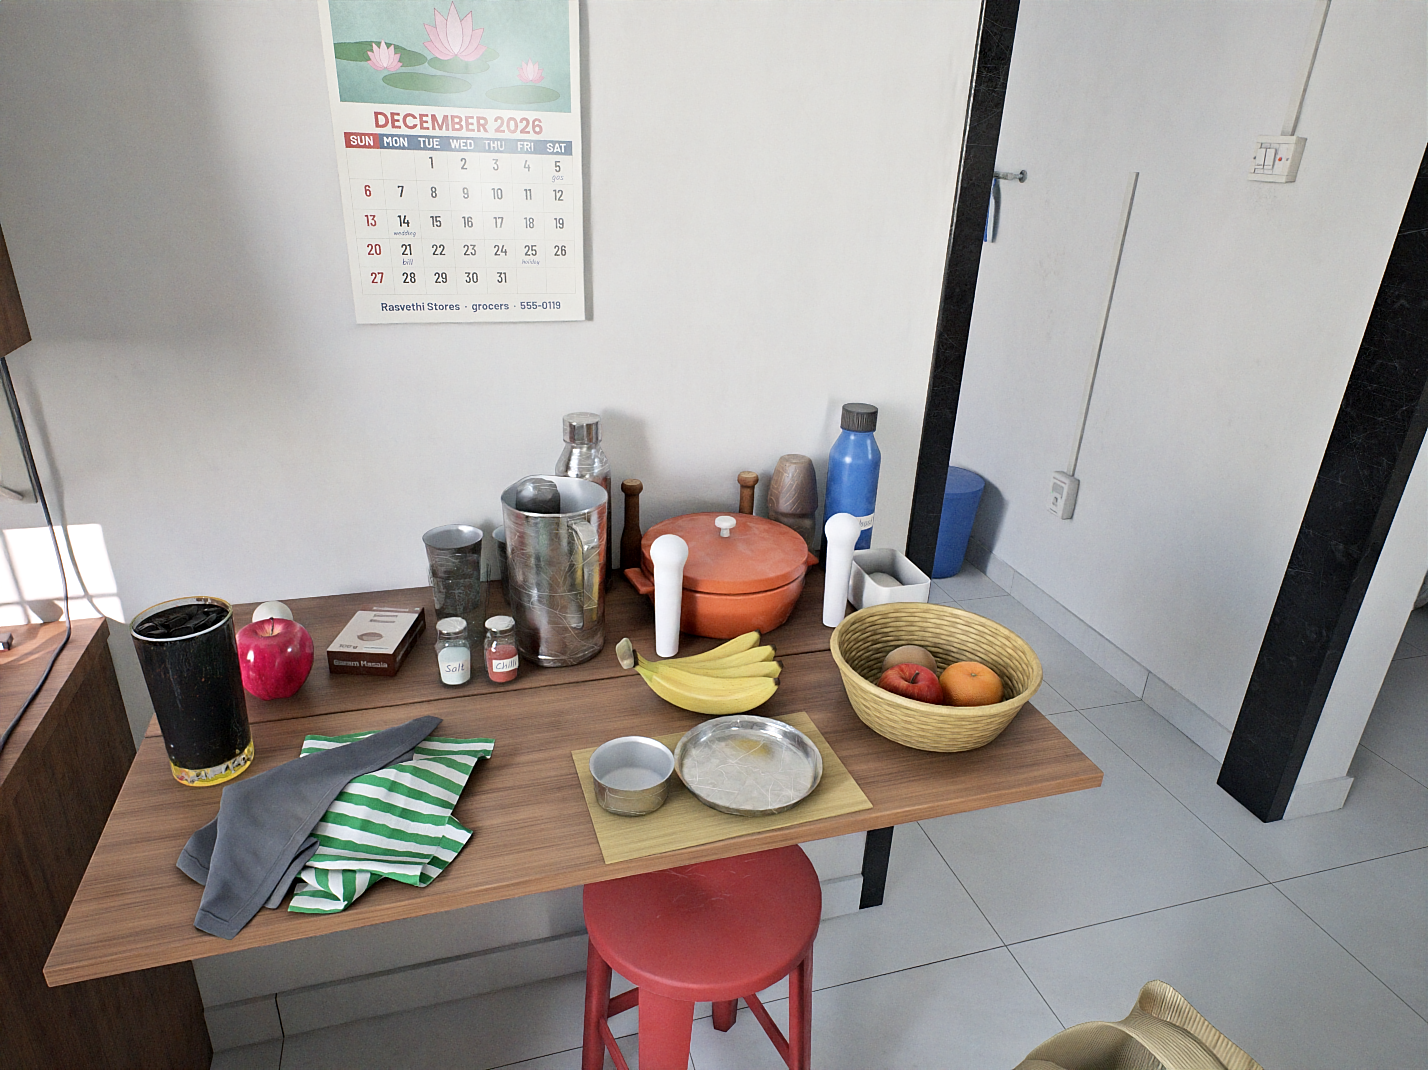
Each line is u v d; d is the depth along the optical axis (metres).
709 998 1.023
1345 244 1.768
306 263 1.011
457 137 0.995
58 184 0.920
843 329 1.229
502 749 0.897
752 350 1.203
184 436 1.046
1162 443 2.254
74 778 0.984
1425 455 1.657
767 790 0.853
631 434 1.201
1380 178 1.695
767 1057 1.423
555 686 1.000
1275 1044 1.481
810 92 1.093
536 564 0.976
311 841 0.745
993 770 0.898
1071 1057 0.785
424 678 1.004
